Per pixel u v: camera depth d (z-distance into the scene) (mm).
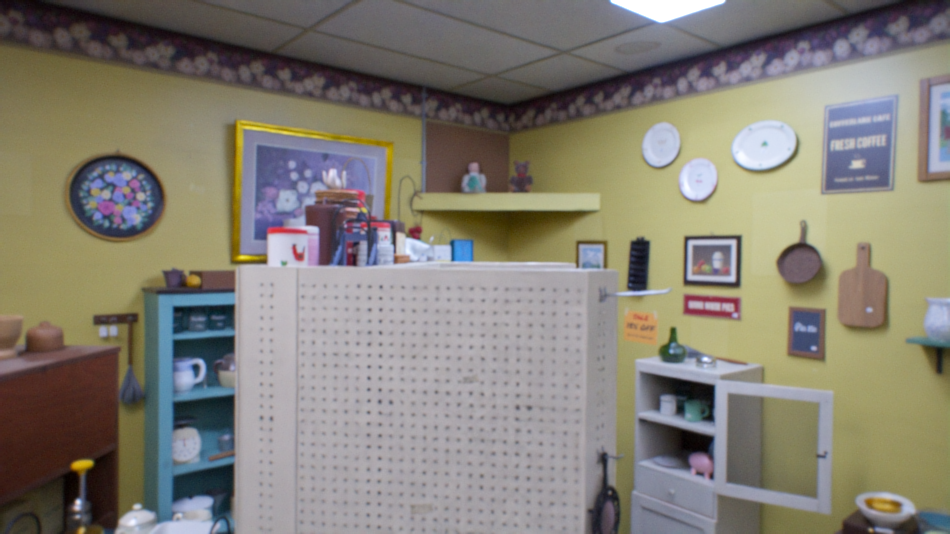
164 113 3222
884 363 2844
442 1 2827
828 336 3021
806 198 3091
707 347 3499
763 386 2858
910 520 2486
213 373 3390
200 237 3347
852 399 2945
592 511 1356
